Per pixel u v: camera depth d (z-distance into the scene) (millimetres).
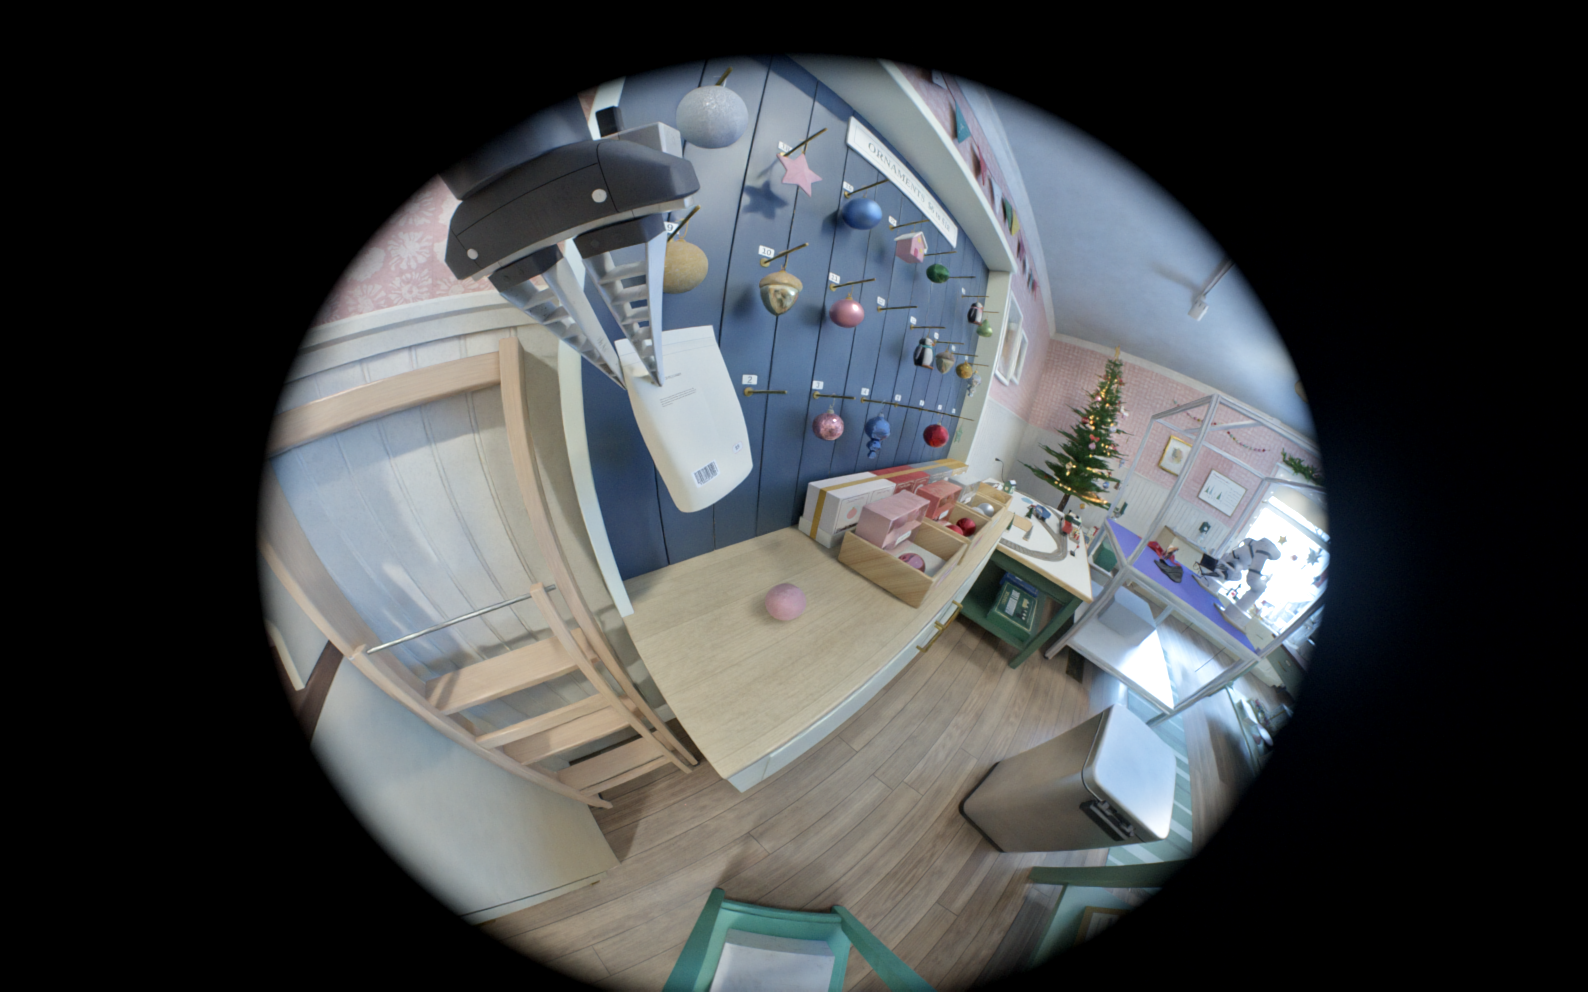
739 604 444
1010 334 1081
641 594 429
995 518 731
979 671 1164
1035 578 1020
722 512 519
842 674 350
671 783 645
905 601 484
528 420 239
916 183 253
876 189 247
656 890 300
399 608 183
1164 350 909
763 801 642
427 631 166
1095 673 1055
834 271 351
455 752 200
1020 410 2104
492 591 309
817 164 176
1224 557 554
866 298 426
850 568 557
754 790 675
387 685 113
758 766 338
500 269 52
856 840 522
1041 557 1026
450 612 257
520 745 320
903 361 605
